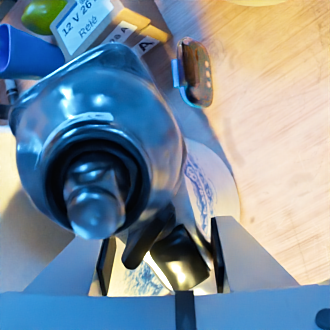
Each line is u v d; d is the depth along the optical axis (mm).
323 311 80
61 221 81
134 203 85
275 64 360
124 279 228
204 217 310
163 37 416
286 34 352
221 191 344
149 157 93
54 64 498
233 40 383
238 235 146
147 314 87
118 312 88
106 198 65
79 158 79
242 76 379
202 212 308
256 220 375
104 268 138
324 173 337
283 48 354
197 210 301
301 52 345
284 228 359
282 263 360
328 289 89
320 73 336
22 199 332
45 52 483
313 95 340
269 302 87
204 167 340
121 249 223
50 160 77
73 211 65
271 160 365
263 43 365
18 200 329
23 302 92
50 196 81
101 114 86
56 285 123
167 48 427
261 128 370
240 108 381
